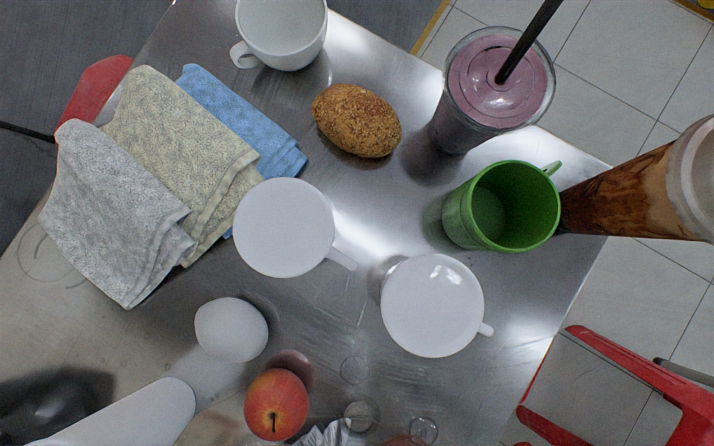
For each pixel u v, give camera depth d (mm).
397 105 416
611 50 1200
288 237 292
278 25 413
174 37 423
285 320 398
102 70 732
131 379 393
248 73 419
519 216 371
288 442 388
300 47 416
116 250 369
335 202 407
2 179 1172
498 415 389
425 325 286
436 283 289
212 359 395
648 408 1112
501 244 370
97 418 277
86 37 1208
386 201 407
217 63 420
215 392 392
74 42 1207
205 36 423
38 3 1217
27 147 1180
